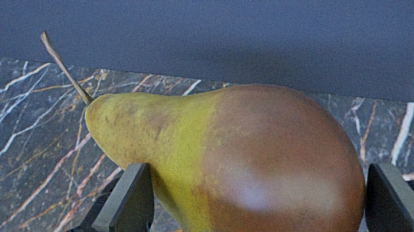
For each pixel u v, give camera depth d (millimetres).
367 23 272
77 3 331
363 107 334
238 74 356
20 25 379
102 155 352
